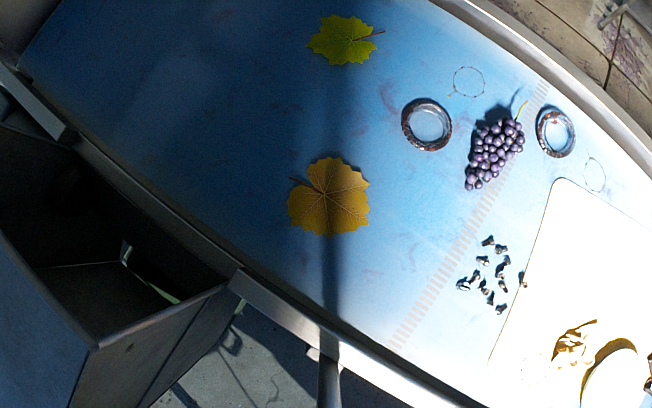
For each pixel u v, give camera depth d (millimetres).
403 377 385
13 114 486
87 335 153
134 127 463
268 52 471
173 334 317
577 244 424
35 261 505
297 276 434
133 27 485
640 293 410
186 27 481
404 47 468
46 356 160
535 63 459
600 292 414
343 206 441
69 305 506
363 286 430
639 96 1396
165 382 444
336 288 431
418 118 454
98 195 510
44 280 507
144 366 281
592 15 1458
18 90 447
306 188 438
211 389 1286
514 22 437
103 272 705
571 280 419
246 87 465
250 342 1308
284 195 446
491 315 421
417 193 443
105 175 459
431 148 434
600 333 406
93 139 479
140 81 472
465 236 434
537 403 401
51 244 530
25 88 446
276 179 449
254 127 458
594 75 1413
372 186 445
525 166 443
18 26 483
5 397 169
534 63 461
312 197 439
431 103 443
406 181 445
